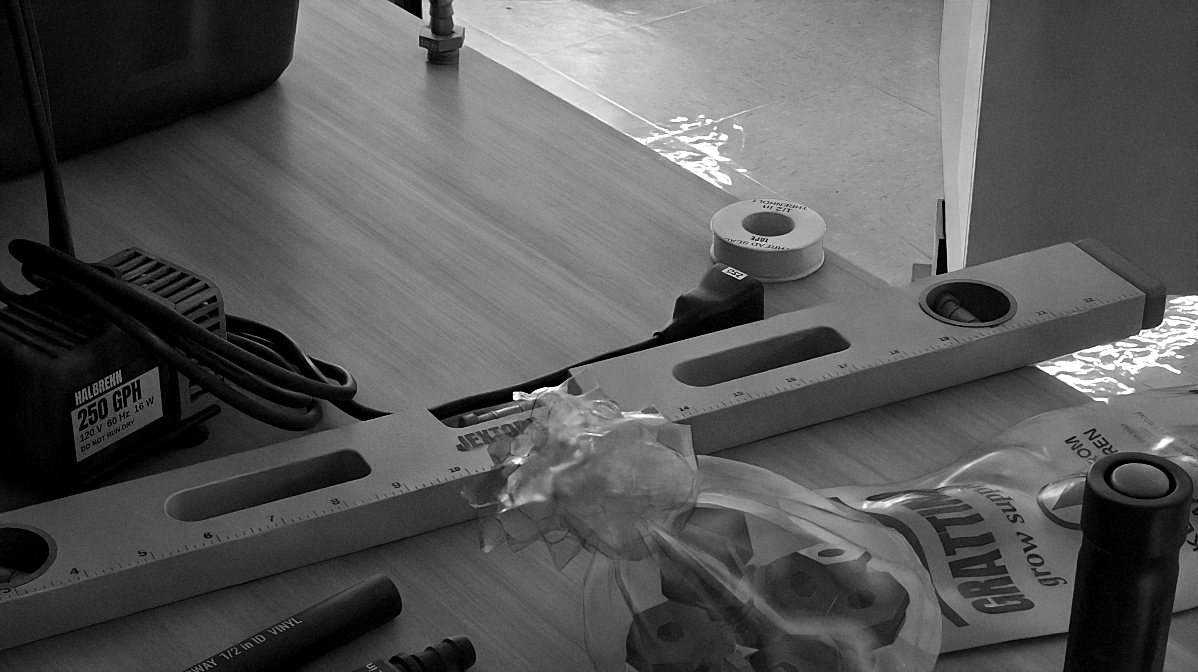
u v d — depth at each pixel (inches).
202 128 49.71
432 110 50.54
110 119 48.27
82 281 37.04
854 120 121.25
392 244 45.36
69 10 46.25
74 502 36.36
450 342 42.22
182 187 47.36
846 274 44.47
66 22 46.33
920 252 109.12
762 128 120.36
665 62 127.34
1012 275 42.74
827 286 44.06
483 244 45.39
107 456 37.58
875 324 41.20
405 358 41.73
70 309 37.36
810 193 114.17
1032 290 42.27
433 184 47.55
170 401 38.39
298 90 51.37
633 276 44.34
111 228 45.85
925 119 121.41
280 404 38.01
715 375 40.57
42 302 37.62
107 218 46.20
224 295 43.62
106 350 36.85
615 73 126.06
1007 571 35.96
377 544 36.84
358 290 43.82
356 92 51.30
